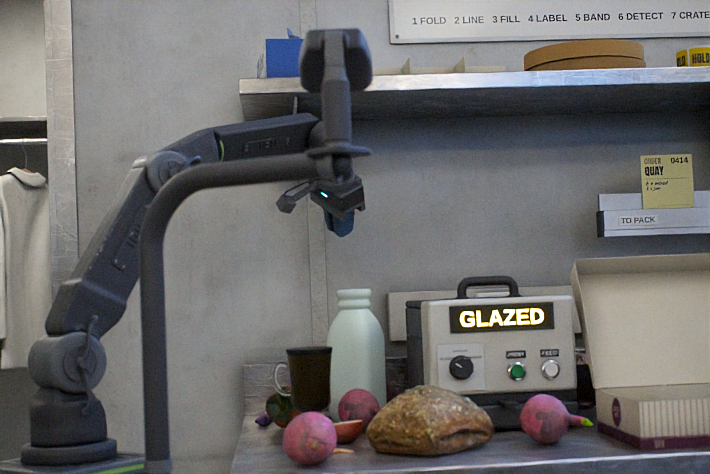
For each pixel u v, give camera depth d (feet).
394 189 7.369
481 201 7.412
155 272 4.578
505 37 7.462
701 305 5.894
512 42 7.485
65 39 7.236
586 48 6.527
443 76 6.333
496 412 5.663
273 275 7.277
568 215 7.453
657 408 4.899
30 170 15.327
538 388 5.689
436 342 5.657
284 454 5.216
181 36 7.310
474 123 7.435
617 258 5.898
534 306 5.699
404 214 7.366
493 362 5.675
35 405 5.010
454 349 5.657
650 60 7.554
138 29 7.290
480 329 5.671
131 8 7.294
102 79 7.255
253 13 7.356
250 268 7.267
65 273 7.159
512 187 7.433
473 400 5.696
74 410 4.954
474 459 4.830
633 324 5.810
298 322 7.274
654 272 6.009
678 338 5.770
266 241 7.285
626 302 5.888
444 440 4.955
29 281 14.307
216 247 7.257
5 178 13.851
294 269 7.290
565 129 7.482
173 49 7.302
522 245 7.418
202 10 7.330
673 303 5.895
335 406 6.225
